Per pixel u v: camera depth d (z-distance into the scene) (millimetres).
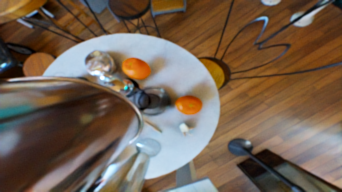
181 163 185
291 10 859
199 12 937
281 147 836
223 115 889
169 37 959
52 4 1100
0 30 1160
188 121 186
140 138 194
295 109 834
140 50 200
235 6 907
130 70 149
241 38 893
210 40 920
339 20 821
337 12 825
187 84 188
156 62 196
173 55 193
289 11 861
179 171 431
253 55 879
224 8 916
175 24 957
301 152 821
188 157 184
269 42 869
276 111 848
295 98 837
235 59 893
